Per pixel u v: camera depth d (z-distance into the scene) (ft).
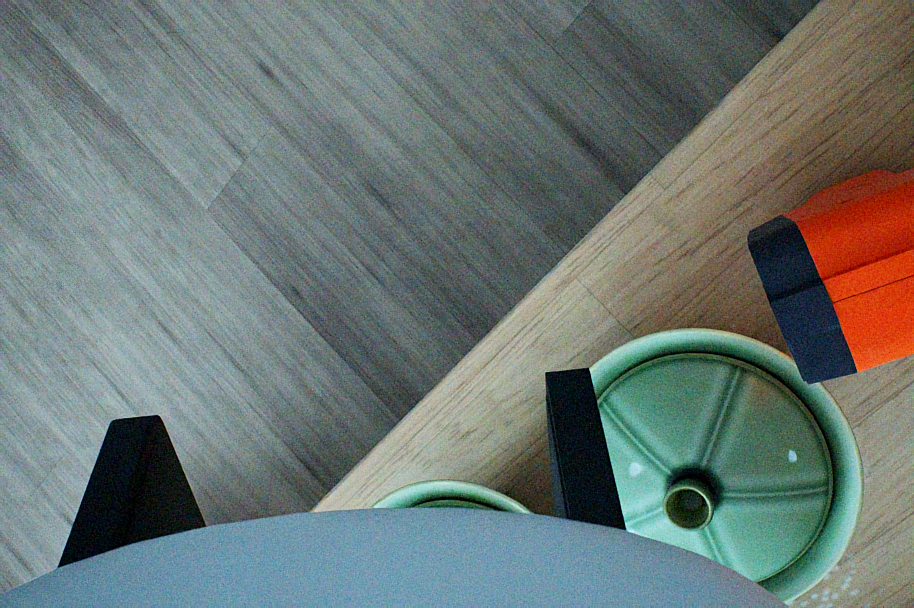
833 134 1.238
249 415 5.269
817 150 1.249
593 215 4.377
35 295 5.645
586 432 0.263
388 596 0.168
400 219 4.721
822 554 1.150
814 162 1.253
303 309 5.016
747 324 1.323
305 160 4.843
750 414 1.117
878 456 1.295
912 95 1.198
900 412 1.275
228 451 5.367
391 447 1.561
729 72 4.053
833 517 1.143
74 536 0.252
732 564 1.158
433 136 4.576
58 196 5.443
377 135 4.678
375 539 0.182
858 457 1.106
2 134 5.500
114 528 0.253
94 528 0.254
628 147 4.262
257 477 5.331
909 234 0.763
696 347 1.162
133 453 0.276
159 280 5.307
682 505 1.115
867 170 1.232
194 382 5.358
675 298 1.351
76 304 5.549
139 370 5.479
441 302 4.729
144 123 5.142
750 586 0.202
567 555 0.184
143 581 0.180
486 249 4.592
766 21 3.964
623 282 1.373
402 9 4.509
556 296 1.412
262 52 4.811
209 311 5.229
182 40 4.961
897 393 1.271
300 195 4.892
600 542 0.192
